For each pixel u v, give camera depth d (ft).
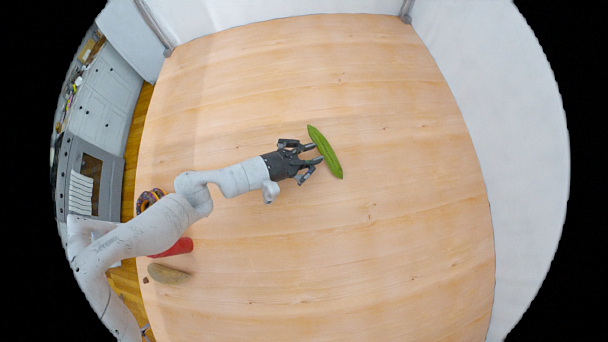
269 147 1.894
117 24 2.769
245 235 1.658
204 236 1.655
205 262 1.582
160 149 1.941
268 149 1.888
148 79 5.523
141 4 1.394
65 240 1.687
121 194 4.717
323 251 1.604
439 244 1.563
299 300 1.478
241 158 1.870
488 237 1.529
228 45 2.389
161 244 0.662
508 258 1.237
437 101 2.018
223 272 1.556
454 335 1.222
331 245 1.617
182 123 2.026
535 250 0.846
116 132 4.639
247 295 1.493
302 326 1.399
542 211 0.845
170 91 2.197
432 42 2.159
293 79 2.131
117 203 4.325
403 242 1.594
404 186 1.743
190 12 2.030
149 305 1.398
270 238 1.648
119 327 0.220
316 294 1.492
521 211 1.145
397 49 2.276
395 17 2.535
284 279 1.538
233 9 2.216
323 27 2.424
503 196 1.418
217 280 1.532
